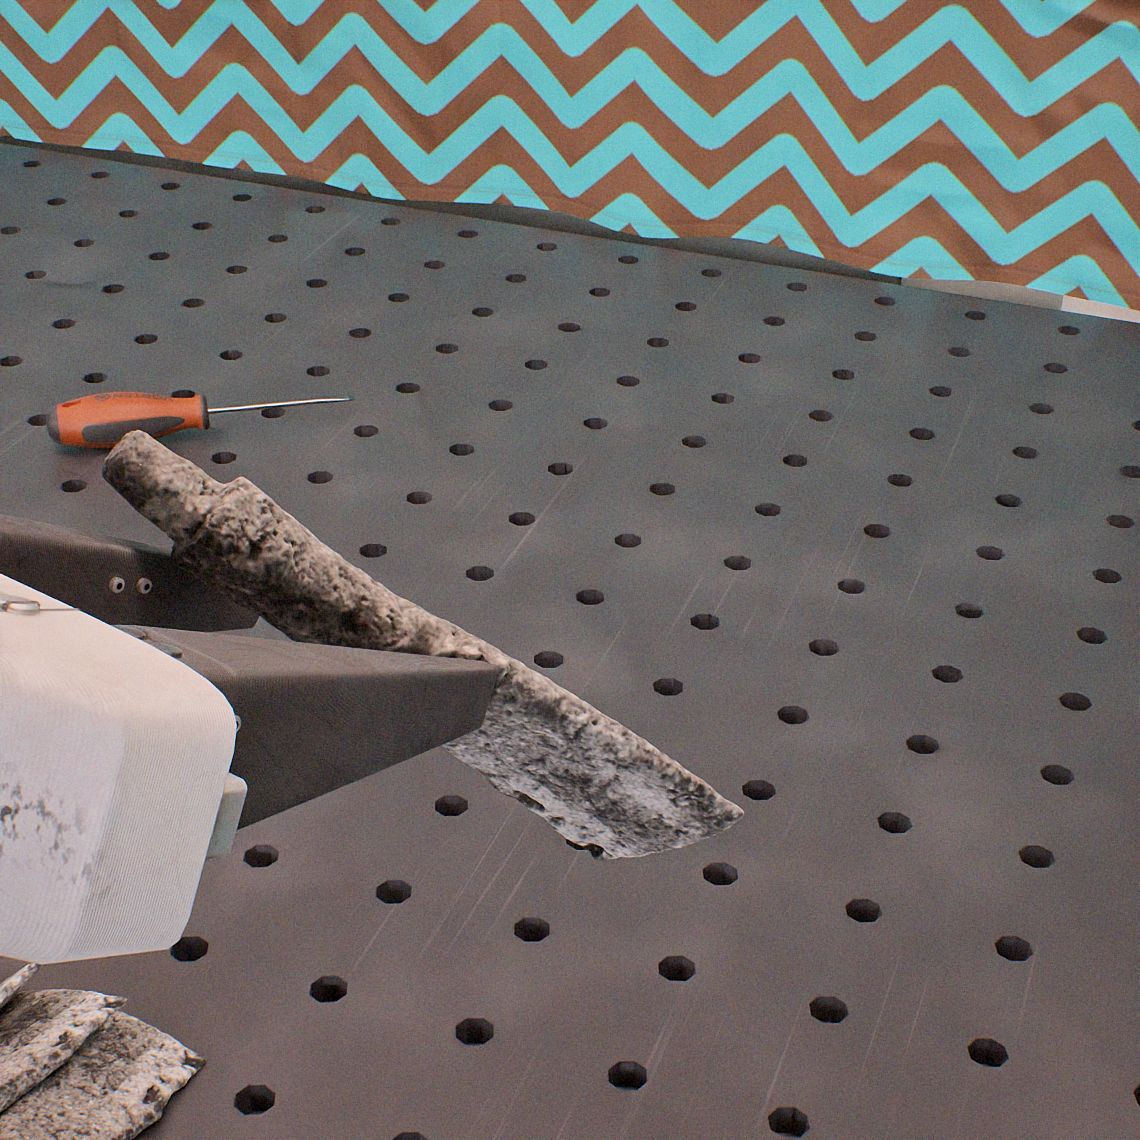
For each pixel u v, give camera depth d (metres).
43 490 0.884
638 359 1.009
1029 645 0.789
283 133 1.212
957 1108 0.579
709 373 0.996
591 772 0.349
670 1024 0.606
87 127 1.257
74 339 1.019
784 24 1.070
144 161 1.380
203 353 1.007
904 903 0.655
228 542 0.320
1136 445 0.937
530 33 1.127
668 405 0.965
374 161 1.186
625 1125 0.571
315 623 0.329
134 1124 0.560
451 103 1.159
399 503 0.879
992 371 1.003
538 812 0.372
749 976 0.625
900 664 0.776
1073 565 0.842
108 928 0.210
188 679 0.216
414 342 1.022
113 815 0.206
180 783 0.212
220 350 1.010
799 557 0.844
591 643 0.785
